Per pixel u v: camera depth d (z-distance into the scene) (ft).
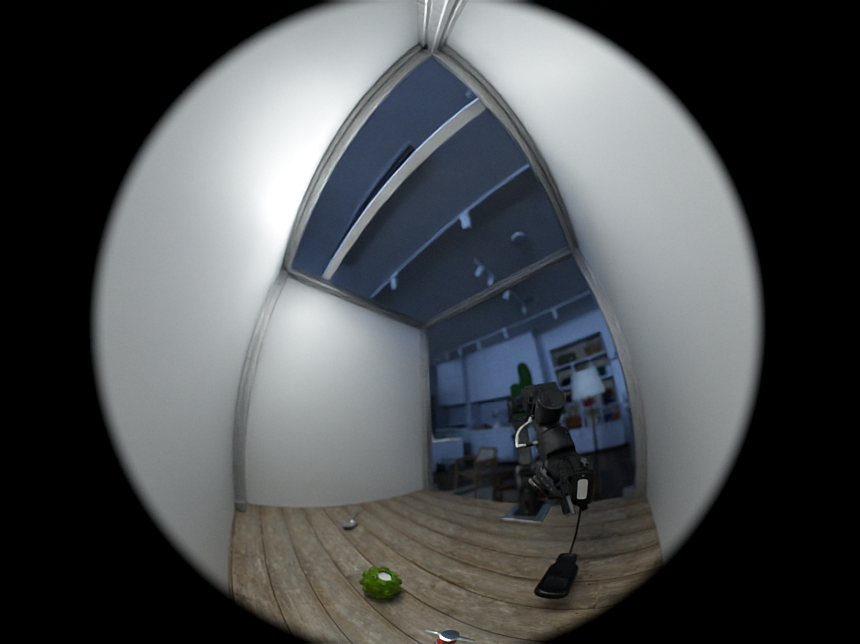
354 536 1.055
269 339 1.957
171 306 0.225
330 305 2.785
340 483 1.848
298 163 0.747
